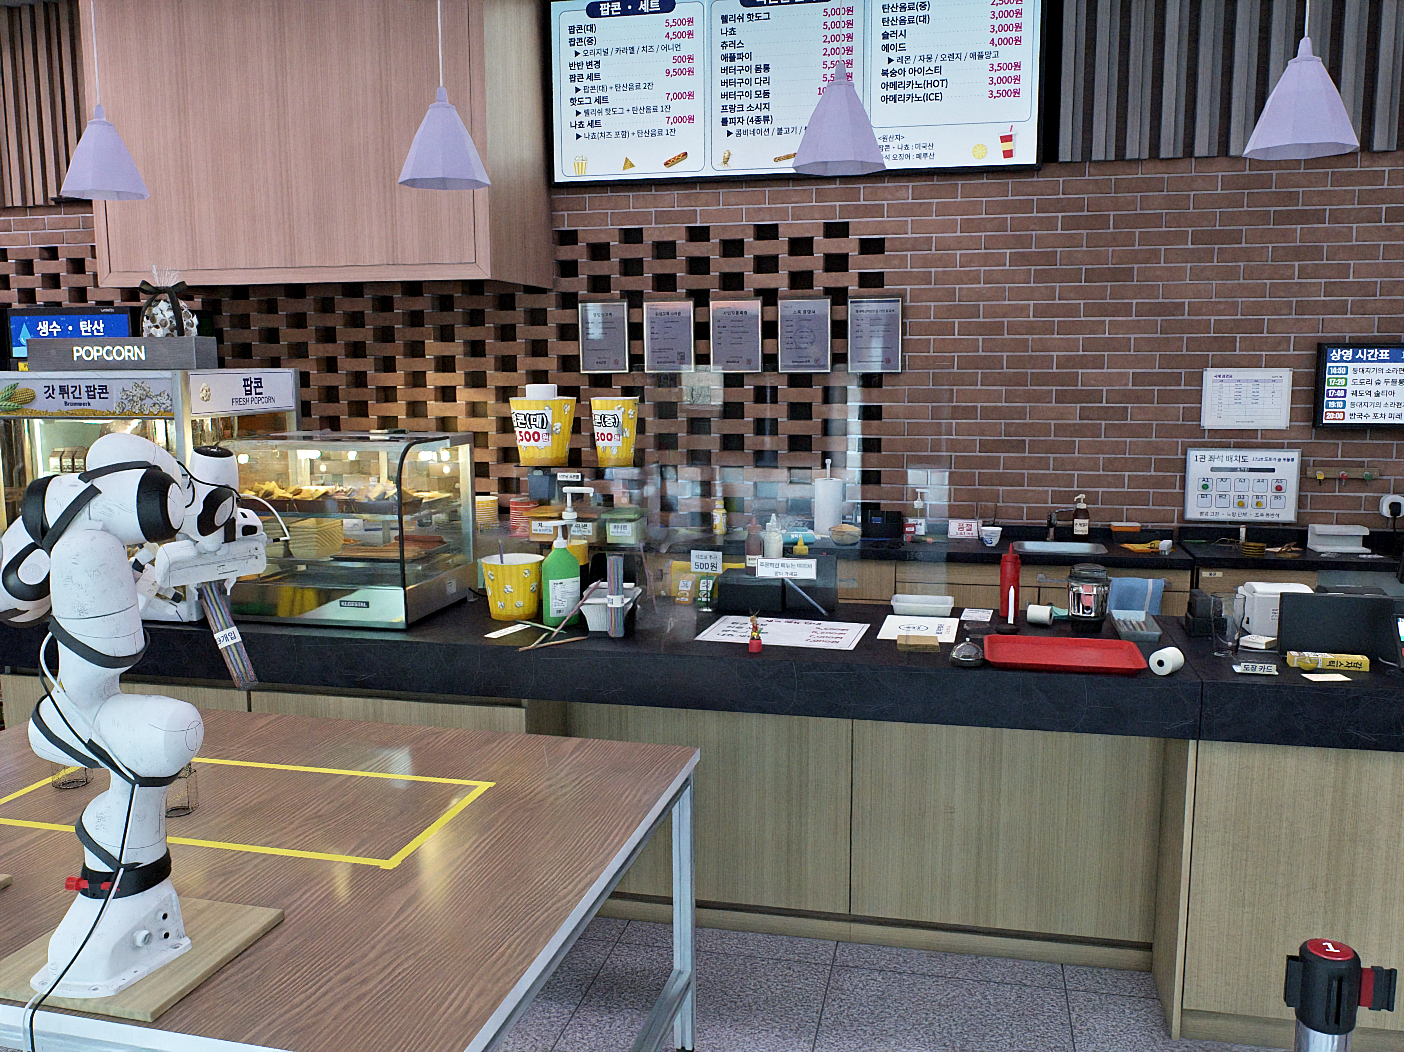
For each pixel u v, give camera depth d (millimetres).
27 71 5532
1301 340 4549
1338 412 4498
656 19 4858
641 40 4883
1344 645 2873
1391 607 2838
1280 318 4556
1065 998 3029
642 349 5126
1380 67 4321
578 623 3297
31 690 3430
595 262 5118
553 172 5032
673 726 3349
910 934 3284
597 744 2744
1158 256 4620
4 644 3405
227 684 3334
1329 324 4519
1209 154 4513
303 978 1707
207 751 2703
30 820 2297
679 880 2724
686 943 2740
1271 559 4307
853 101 2978
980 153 4654
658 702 2986
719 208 4971
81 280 5689
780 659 2906
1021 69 4579
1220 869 2757
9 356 5209
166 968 1704
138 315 5033
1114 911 3146
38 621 2217
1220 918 2773
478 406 5426
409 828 2255
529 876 2044
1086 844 3138
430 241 4535
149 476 1710
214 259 4747
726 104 4844
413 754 2679
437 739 2785
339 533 3539
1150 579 4320
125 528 1690
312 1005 1635
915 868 3250
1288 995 1455
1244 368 4602
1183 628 3213
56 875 2050
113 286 4862
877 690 2858
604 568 3444
